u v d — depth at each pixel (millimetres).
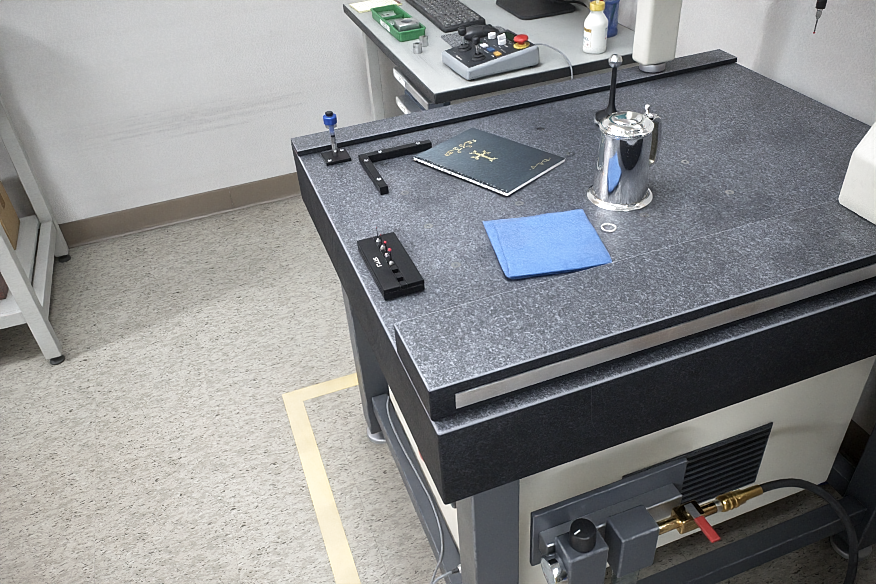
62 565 1667
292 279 2508
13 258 2003
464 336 874
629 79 1570
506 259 1066
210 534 1708
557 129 1424
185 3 2444
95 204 2712
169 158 2714
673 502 1070
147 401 2076
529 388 862
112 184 2693
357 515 1725
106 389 2126
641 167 1141
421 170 1324
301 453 1886
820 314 952
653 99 1509
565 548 990
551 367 851
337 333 2263
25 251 2392
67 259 2688
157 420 2014
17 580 1643
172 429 1983
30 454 1943
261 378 2122
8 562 1682
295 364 2161
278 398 2052
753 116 1416
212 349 2239
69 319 2406
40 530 1747
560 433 898
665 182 1235
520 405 848
